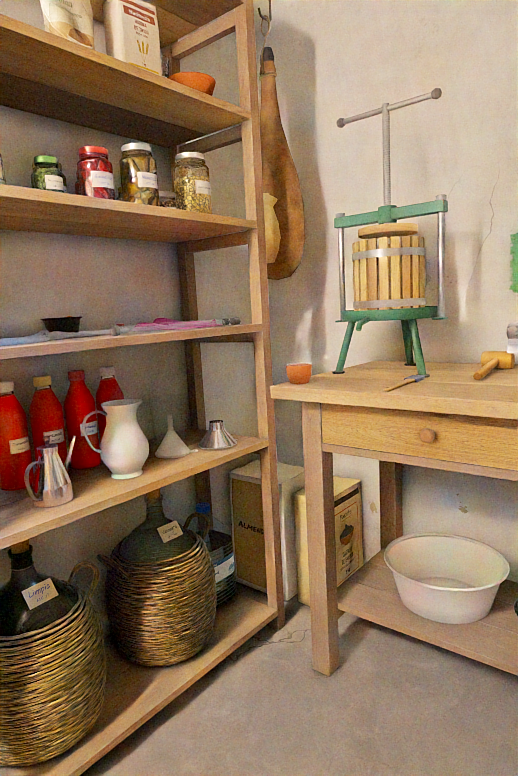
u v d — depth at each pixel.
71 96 1.260
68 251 1.457
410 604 1.450
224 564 1.738
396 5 1.605
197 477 1.869
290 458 2.152
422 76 1.589
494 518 1.661
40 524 1.056
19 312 1.360
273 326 2.100
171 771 1.227
